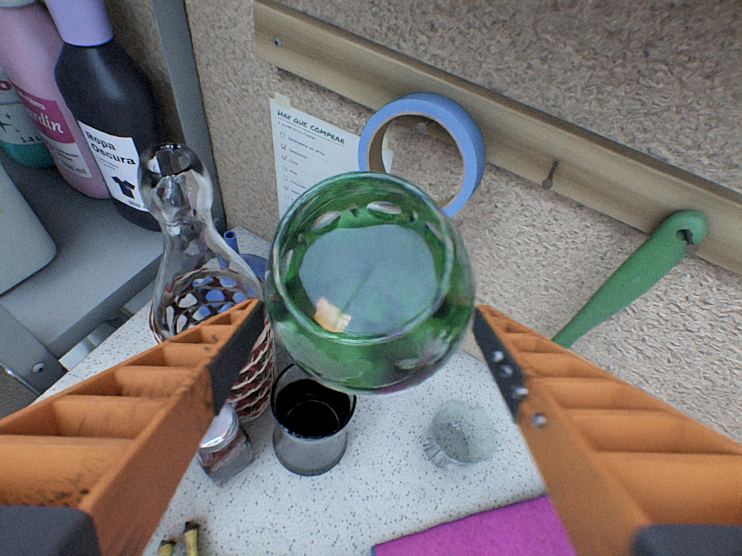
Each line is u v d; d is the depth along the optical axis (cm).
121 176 48.3
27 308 46.8
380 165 35.4
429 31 30.3
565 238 35.9
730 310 32.8
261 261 54.7
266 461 43.0
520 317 45.0
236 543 38.6
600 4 24.5
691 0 22.5
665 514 7.1
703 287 32.7
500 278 42.7
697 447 7.7
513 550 40.3
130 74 41.1
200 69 44.4
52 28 43.0
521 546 40.3
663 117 26.6
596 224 33.6
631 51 25.2
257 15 34.2
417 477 44.0
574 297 39.6
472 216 39.3
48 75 43.6
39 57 42.5
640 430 8.1
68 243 52.6
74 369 45.8
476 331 13.6
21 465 6.9
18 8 40.8
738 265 28.3
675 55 24.3
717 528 5.5
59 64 40.3
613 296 32.8
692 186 26.6
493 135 30.9
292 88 39.9
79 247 52.4
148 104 43.1
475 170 30.0
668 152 27.8
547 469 8.3
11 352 41.0
